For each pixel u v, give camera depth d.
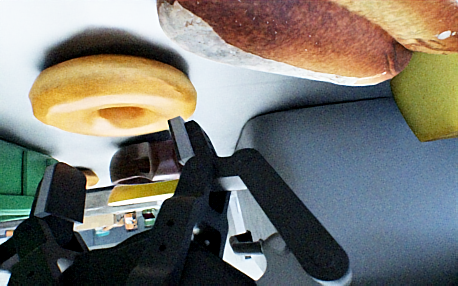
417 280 0.254
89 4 0.124
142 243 0.095
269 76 0.225
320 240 0.077
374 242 0.264
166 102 0.169
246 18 0.093
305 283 0.077
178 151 0.122
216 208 0.116
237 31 0.097
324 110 0.312
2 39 0.137
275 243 0.080
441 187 0.286
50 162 0.322
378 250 0.261
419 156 0.297
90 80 0.143
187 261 0.085
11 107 0.210
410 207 0.277
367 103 0.317
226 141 0.432
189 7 0.089
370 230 0.268
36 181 0.293
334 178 0.284
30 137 0.282
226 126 0.349
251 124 0.325
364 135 0.303
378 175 0.287
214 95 0.246
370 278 0.253
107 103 0.155
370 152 0.296
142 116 0.204
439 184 0.287
